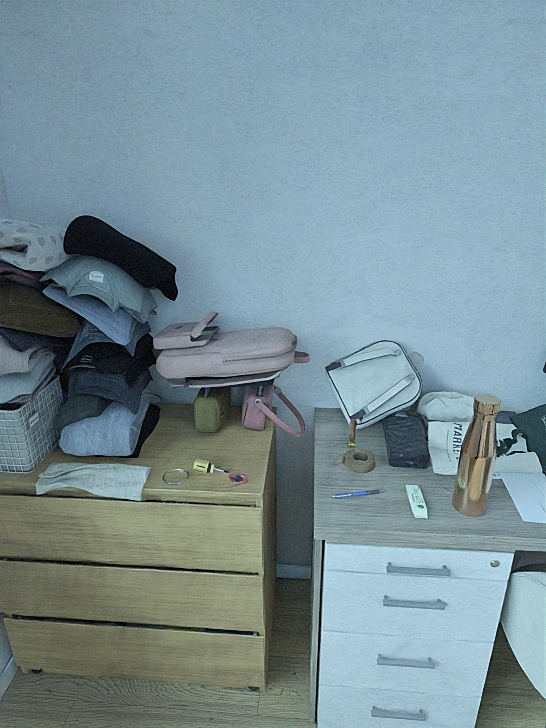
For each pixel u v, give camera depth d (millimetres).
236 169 1441
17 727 1466
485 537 1099
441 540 1112
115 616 1449
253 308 1594
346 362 1545
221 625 1427
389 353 1521
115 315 1315
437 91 1325
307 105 1363
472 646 1251
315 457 1398
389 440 1394
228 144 1417
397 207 1443
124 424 1331
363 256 1504
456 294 1523
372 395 1510
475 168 1387
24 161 1482
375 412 1494
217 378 1479
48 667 1559
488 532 1109
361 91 1340
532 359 1581
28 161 1481
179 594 1395
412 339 1589
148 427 1537
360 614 1242
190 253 1544
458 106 1334
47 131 1444
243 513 1270
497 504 1200
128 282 1315
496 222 1436
